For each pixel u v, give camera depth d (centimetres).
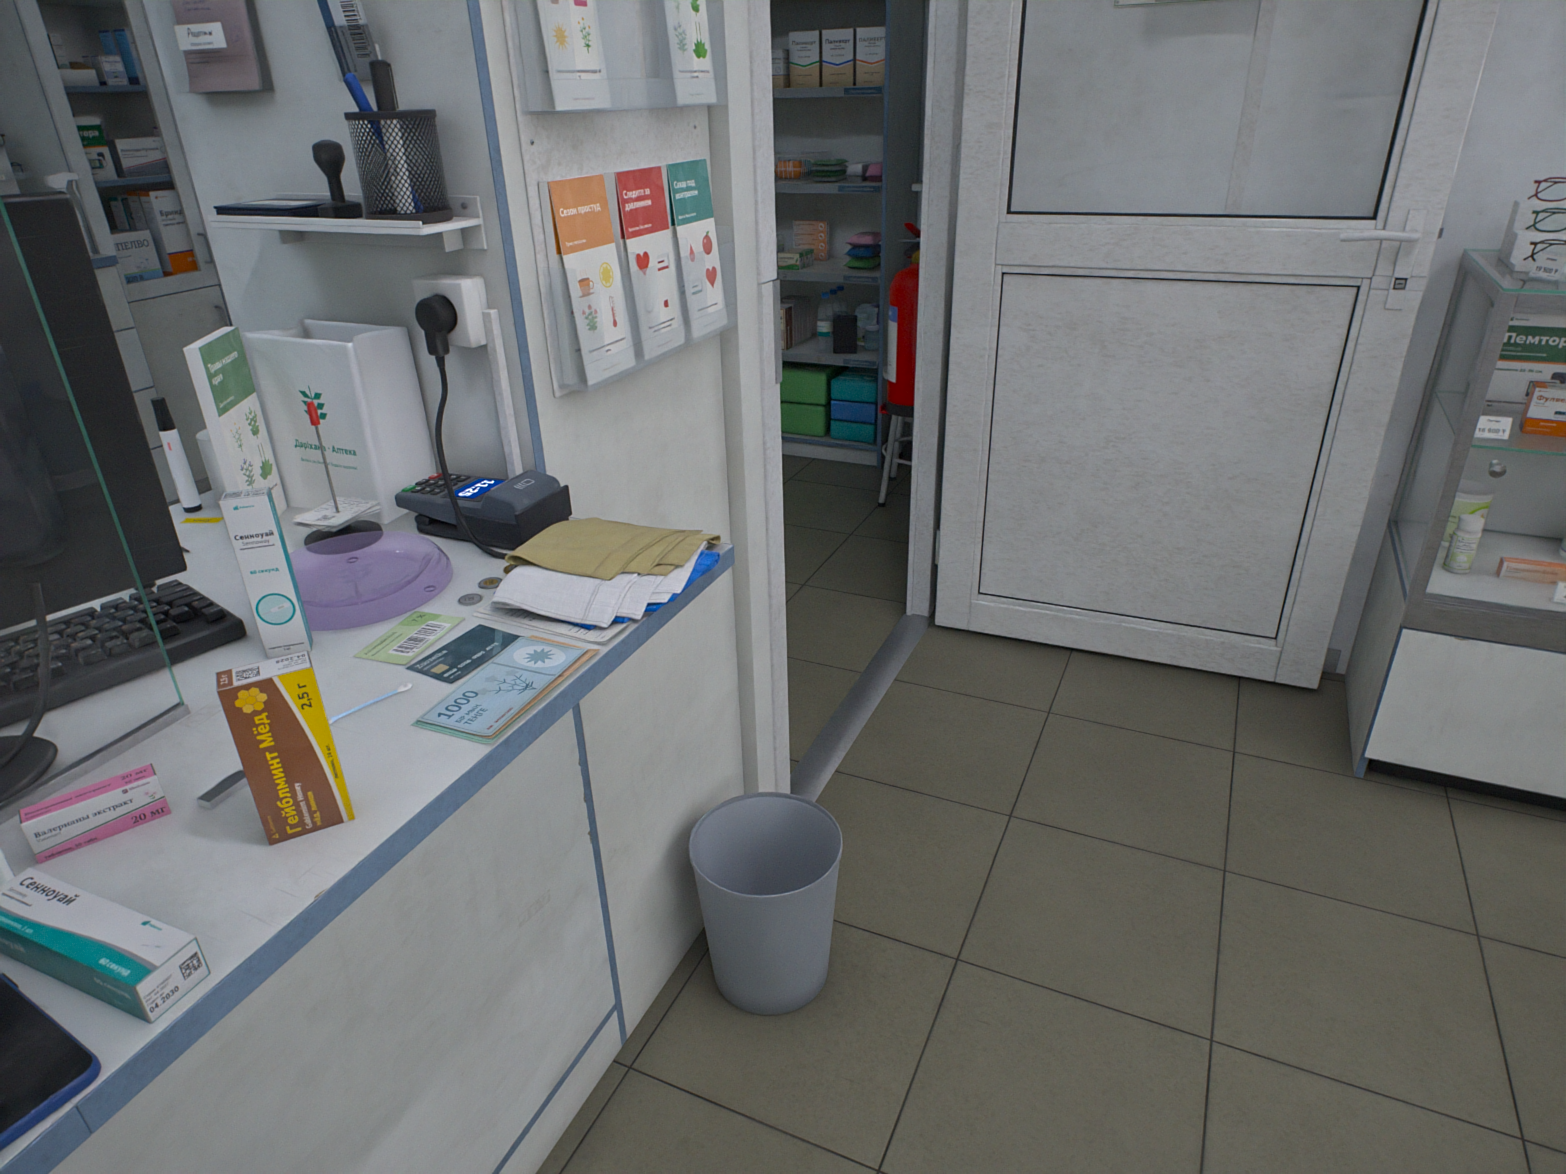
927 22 339.9
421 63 93.6
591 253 107.7
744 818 164.4
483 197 97.1
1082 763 213.2
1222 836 191.6
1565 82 179.4
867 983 162.6
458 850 108.2
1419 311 203.6
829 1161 135.9
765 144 137.7
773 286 147.4
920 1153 136.5
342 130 100.8
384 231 93.0
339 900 60.0
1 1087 46.8
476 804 109.8
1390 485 219.8
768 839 166.8
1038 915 174.8
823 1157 136.4
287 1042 90.4
